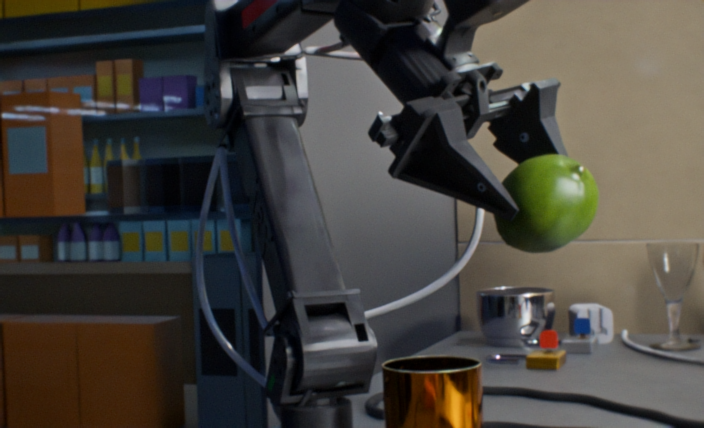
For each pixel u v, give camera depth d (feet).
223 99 3.459
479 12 2.428
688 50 5.676
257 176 3.357
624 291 5.839
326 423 3.147
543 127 2.616
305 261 3.222
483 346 5.396
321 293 3.155
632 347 5.145
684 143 5.702
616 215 5.837
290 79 3.559
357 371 3.124
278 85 3.525
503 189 2.431
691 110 5.683
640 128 5.775
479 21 2.519
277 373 3.150
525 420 3.789
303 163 3.410
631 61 5.777
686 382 4.335
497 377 4.585
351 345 3.105
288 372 3.091
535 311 5.290
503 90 2.715
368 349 3.122
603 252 5.869
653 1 5.726
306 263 3.219
